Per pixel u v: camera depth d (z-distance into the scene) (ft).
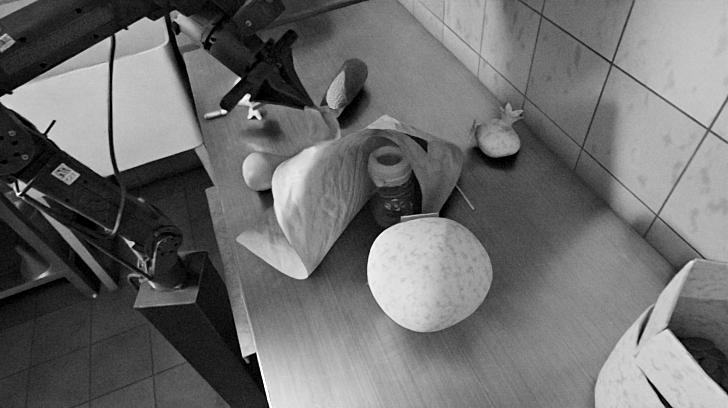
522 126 2.755
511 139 2.513
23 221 4.548
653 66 1.805
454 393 1.797
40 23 1.497
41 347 5.262
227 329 2.894
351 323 2.035
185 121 4.365
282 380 1.901
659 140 1.896
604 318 1.932
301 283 2.197
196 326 2.657
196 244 6.017
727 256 1.781
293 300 2.141
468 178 2.527
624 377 1.402
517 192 2.426
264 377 1.917
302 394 1.855
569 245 2.182
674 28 1.669
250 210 2.538
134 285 2.663
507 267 2.139
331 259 2.269
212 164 2.818
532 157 2.581
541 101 2.548
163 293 2.501
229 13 1.930
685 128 1.765
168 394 4.753
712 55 1.573
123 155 4.383
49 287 5.806
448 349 1.914
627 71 1.930
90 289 5.476
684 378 1.164
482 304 2.030
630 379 1.367
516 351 1.880
